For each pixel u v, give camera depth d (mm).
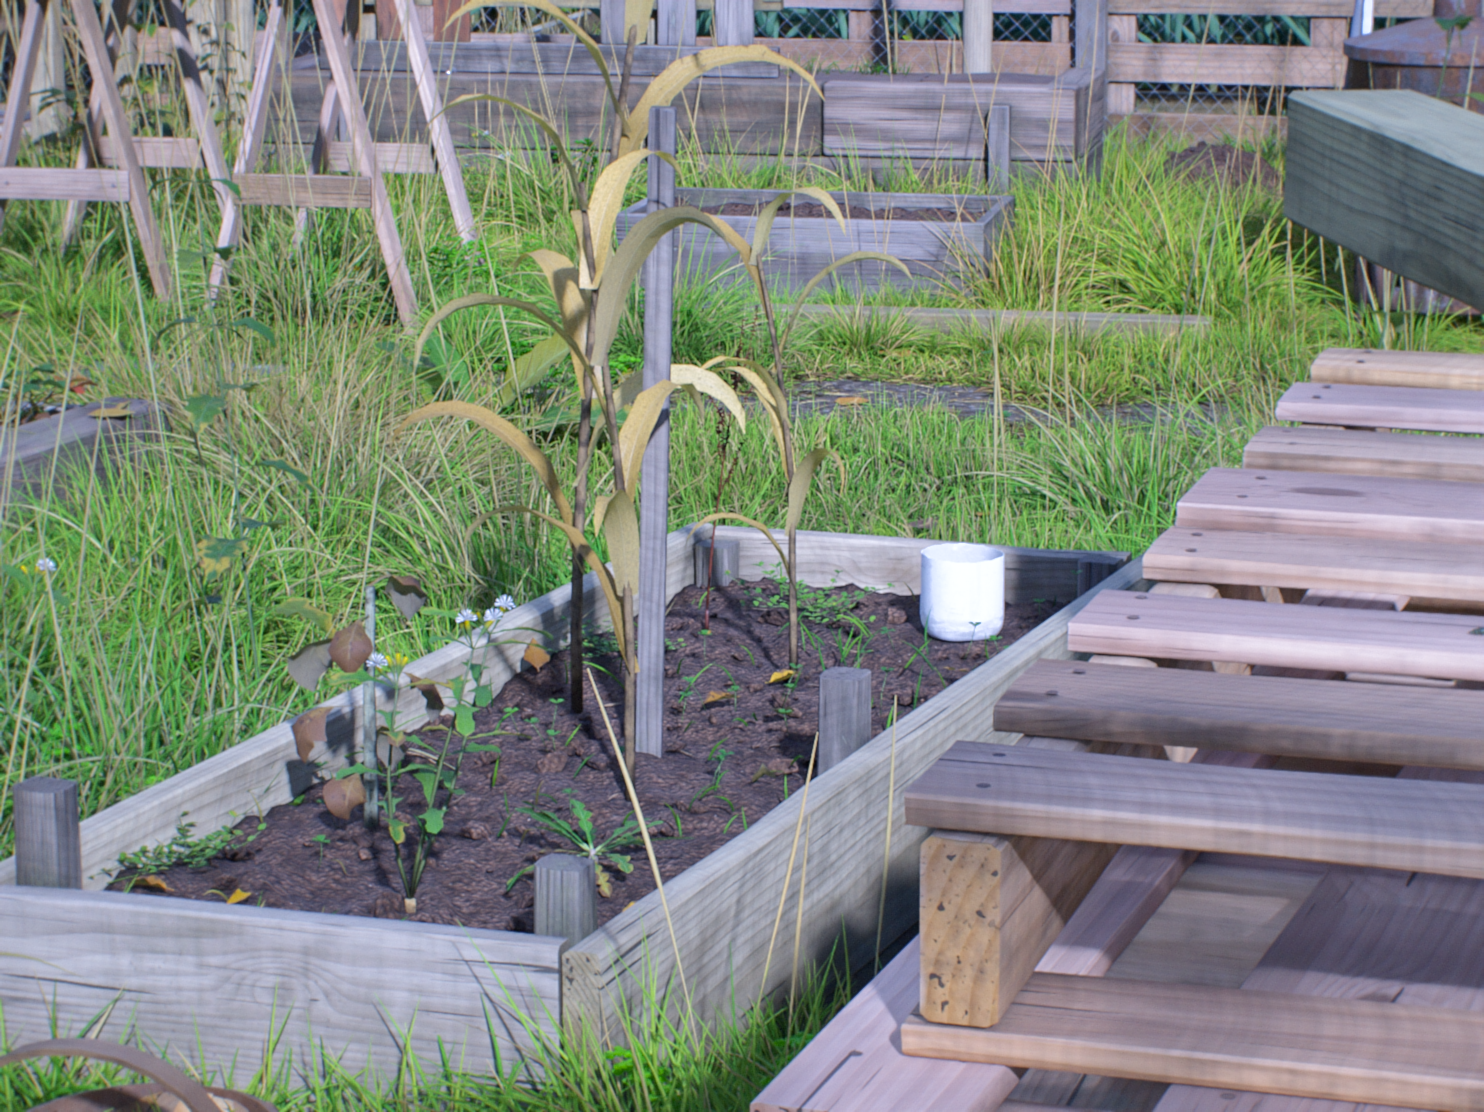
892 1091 1656
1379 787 1686
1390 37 6968
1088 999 1722
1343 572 2108
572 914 3140
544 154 8885
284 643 4770
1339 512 2250
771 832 3437
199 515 5171
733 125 8775
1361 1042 1665
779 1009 3483
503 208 8562
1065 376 4726
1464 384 2724
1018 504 5677
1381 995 1777
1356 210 3255
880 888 3701
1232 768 1717
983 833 1678
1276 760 2217
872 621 4375
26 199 8083
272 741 3707
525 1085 3140
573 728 3974
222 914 3189
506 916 3385
